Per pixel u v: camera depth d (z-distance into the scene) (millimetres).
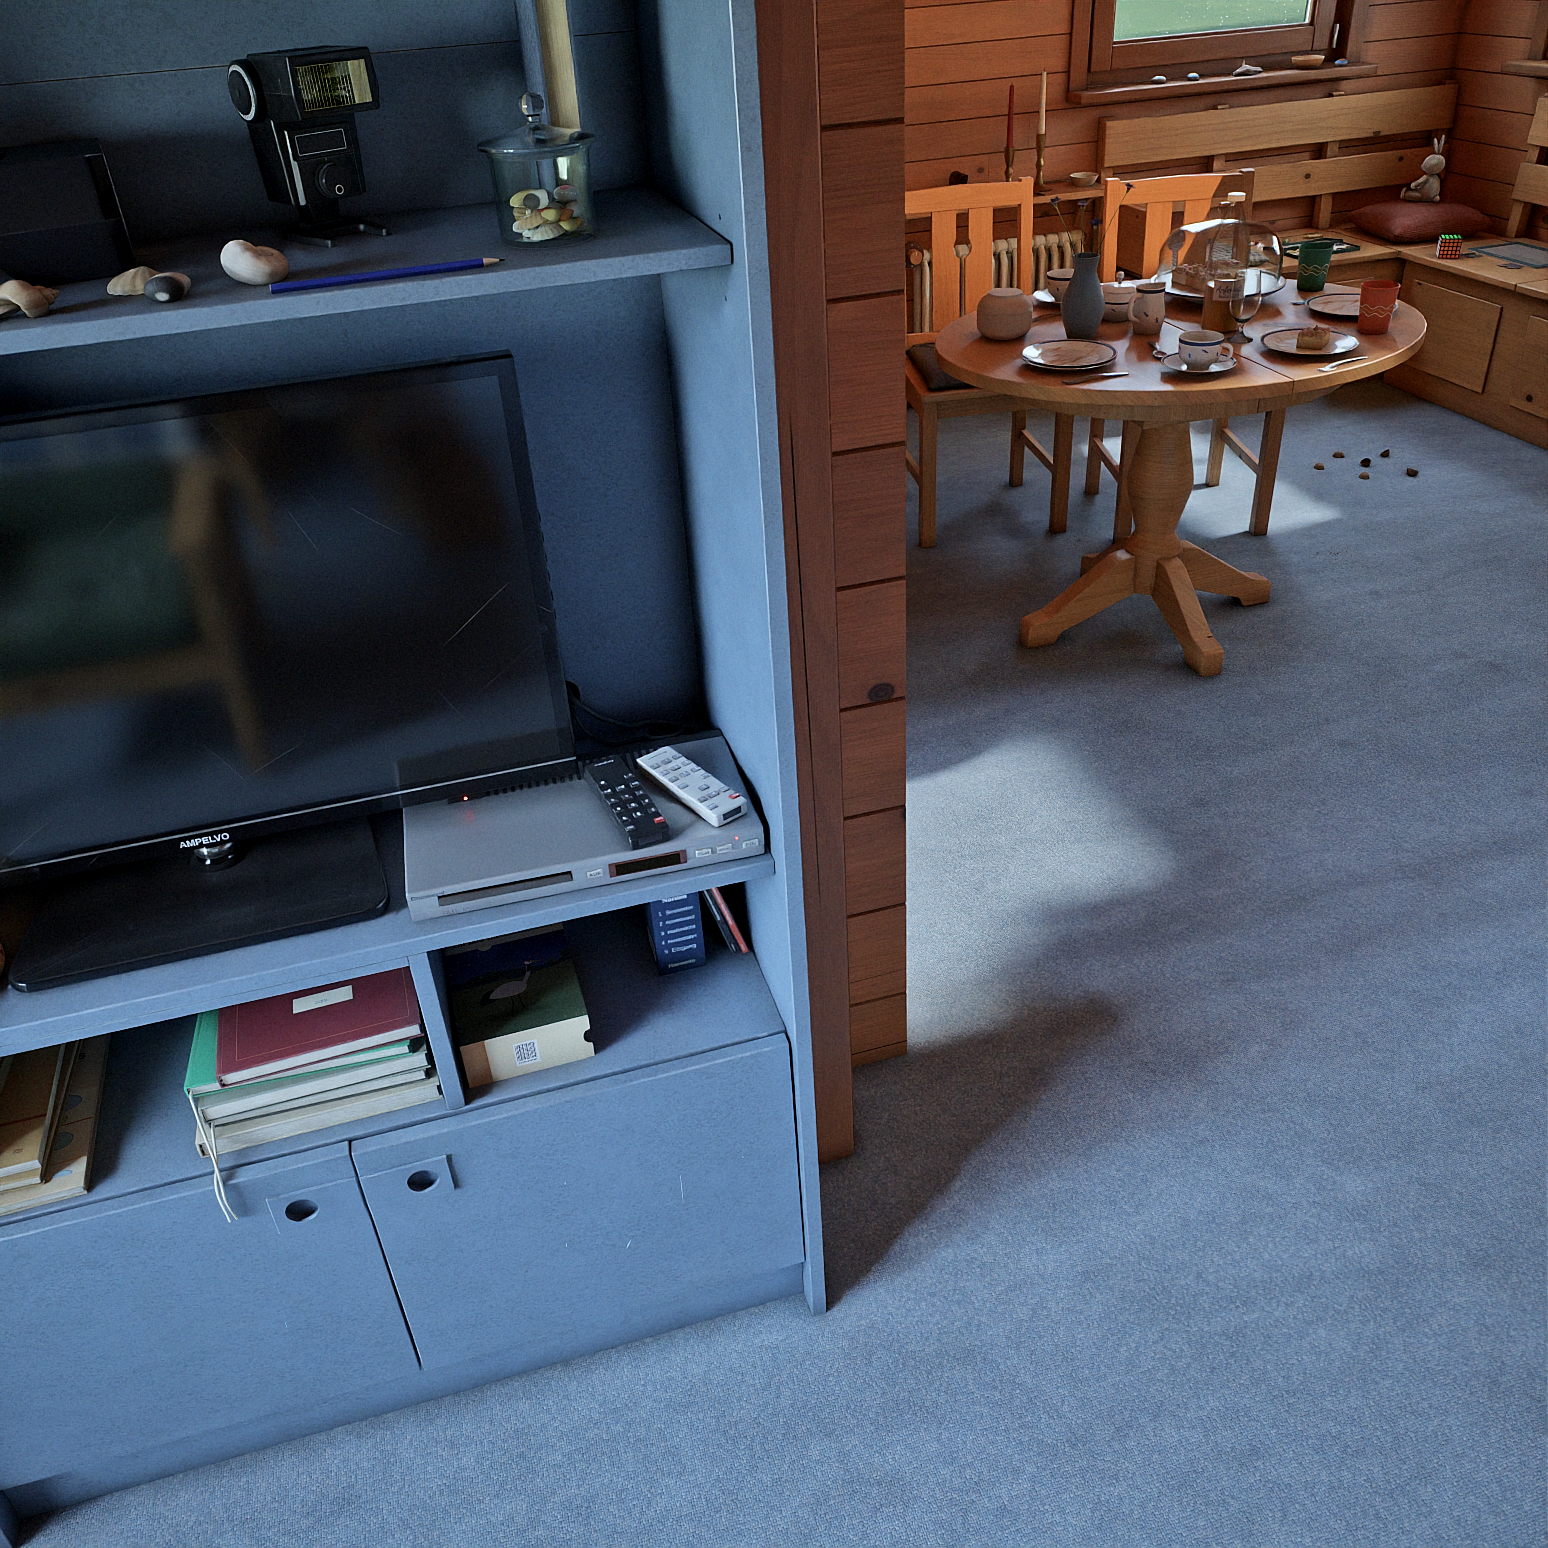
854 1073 2087
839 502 1595
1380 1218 1807
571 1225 1539
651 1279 1627
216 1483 1589
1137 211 4349
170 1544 1532
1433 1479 1511
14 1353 1402
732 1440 1597
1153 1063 2068
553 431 1405
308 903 1335
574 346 1367
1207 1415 1590
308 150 1123
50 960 1283
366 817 1460
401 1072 1418
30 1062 1470
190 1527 1547
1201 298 2977
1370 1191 1845
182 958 1289
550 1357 1685
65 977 1265
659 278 1356
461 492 1248
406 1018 1403
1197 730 2871
